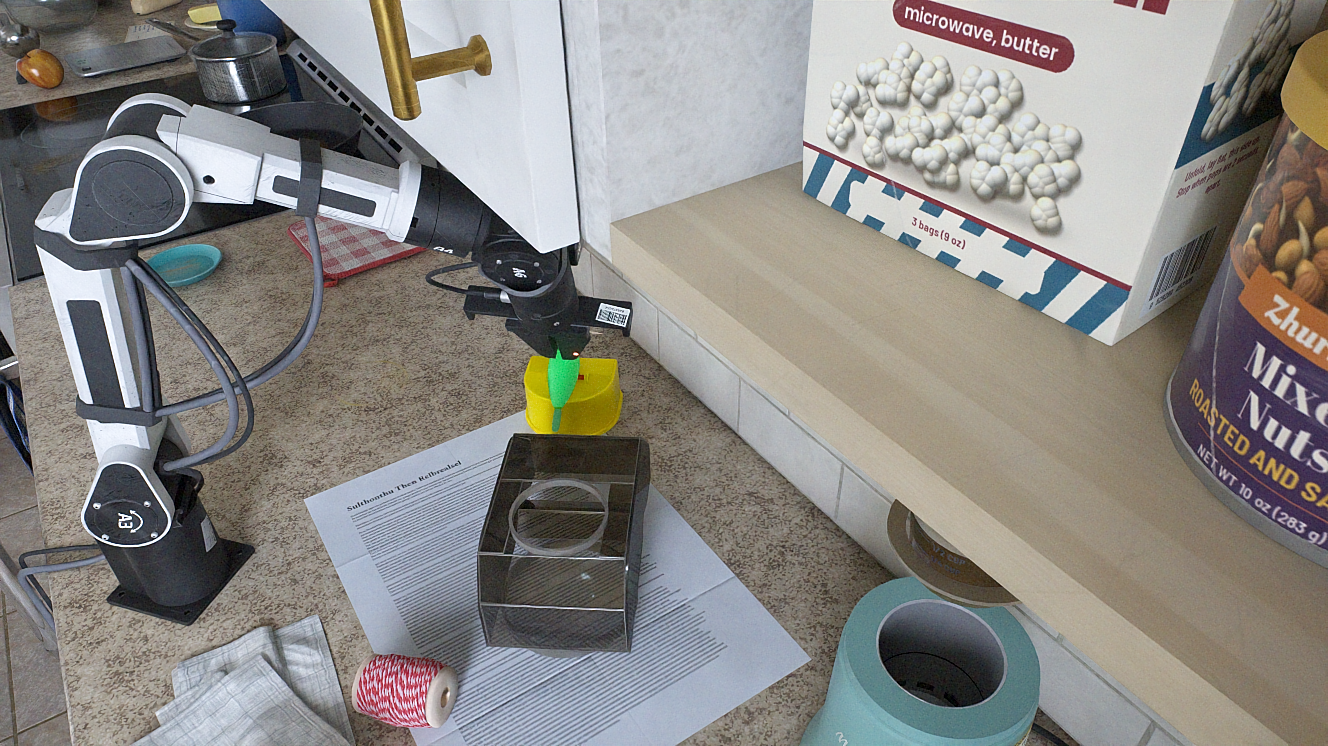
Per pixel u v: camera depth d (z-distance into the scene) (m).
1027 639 0.531
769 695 0.706
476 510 0.869
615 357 1.062
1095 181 0.253
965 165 0.286
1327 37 0.202
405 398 1.008
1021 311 0.286
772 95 0.350
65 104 1.743
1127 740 0.622
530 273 0.671
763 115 0.353
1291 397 0.195
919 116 0.293
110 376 0.645
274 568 0.817
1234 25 0.214
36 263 1.257
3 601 1.933
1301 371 0.192
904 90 0.294
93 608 0.785
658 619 0.764
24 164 1.523
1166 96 0.228
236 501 0.885
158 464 0.705
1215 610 0.194
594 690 0.712
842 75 0.312
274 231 1.324
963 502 0.223
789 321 0.284
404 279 1.210
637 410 0.984
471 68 0.325
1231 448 0.213
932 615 0.562
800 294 0.296
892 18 0.286
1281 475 0.202
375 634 0.757
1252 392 0.205
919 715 0.493
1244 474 0.211
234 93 1.715
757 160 0.363
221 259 1.262
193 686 0.716
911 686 0.610
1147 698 0.195
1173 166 0.234
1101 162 0.249
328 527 0.855
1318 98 0.178
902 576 0.782
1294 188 0.188
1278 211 0.194
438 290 1.187
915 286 0.298
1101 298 0.265
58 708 1.726
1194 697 0.184
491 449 0.938
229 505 0.881
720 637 0.749
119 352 0.636
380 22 0.299
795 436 0.849
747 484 0.891
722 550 0.824
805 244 0.322
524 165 0.332
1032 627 0.664
